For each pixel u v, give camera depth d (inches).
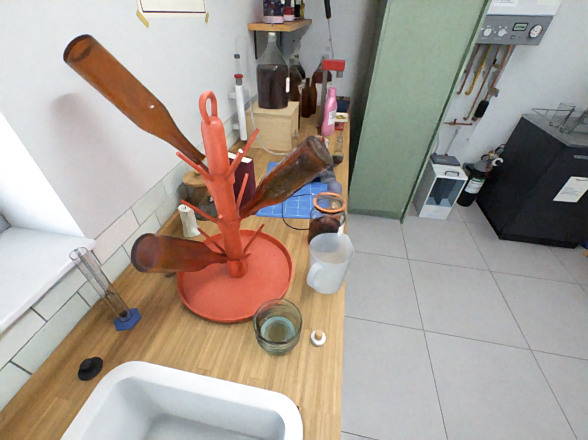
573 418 49.93
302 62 88.20
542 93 81.13
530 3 61.37
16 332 18.66
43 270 20.42
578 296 71.34
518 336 62.31
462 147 95.70
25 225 24.04
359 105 93.33
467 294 71.25
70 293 22.40
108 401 21.01
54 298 21.07
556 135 70.05
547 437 47.64
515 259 81.55
